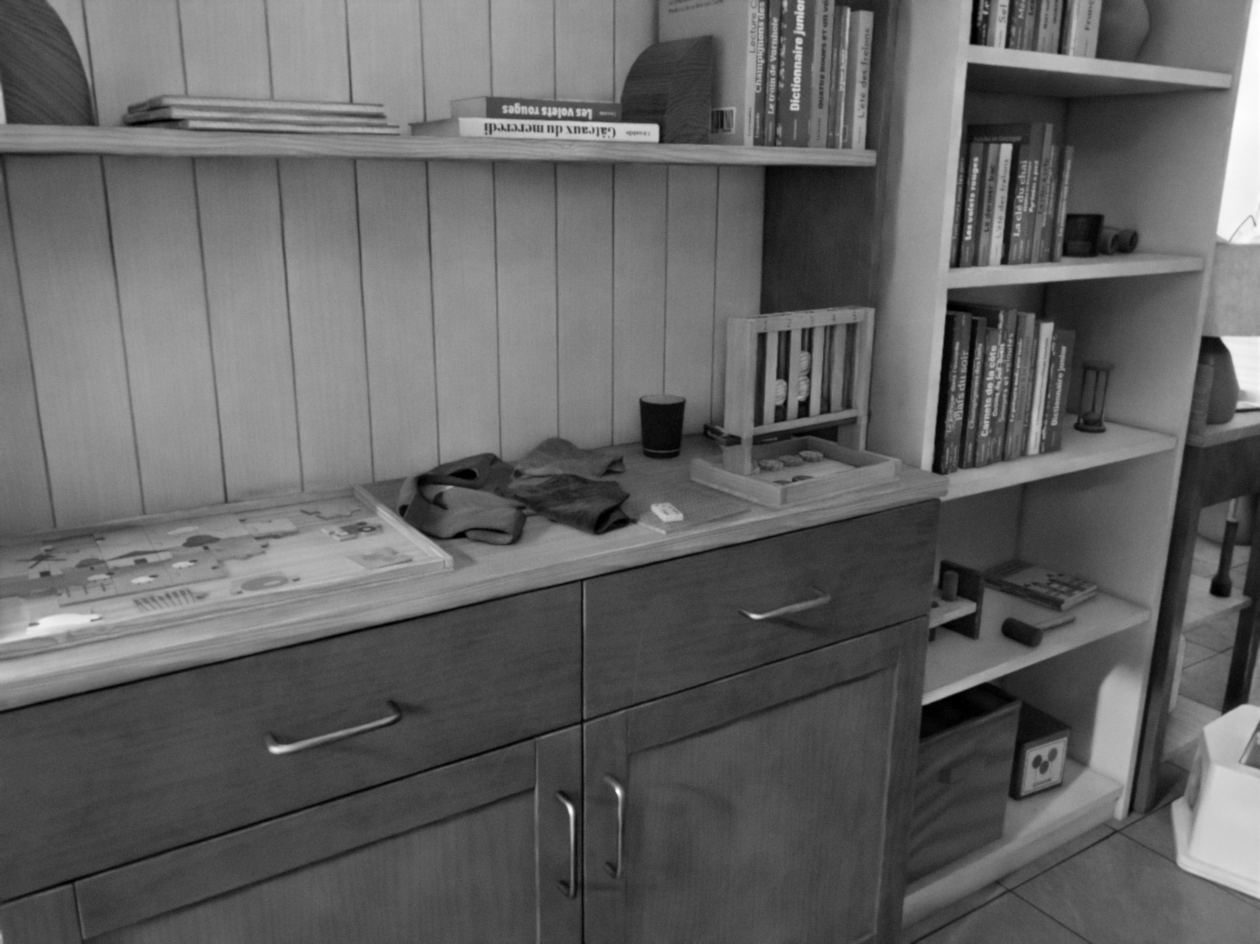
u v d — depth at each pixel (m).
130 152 0.959
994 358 1.666
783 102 1.375
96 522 1.192
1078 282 2.053
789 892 1.499
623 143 1.238
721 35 1.364
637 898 1.334
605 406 1.590
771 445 1.513
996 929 1.831
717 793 1.371
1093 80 1.659
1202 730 2.095
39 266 1.141
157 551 1.130
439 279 1.397
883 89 1.438
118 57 1.137
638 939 1.352
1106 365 1.918
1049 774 2.089
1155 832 2.108
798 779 1.454
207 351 1.257
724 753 1.361
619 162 1.301
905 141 1.488
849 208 1.520
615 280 1.549
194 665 0.943
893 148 1.508
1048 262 1.699
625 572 1.194
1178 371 1.913
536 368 1.509
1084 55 1.624
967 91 1.864
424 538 1.151
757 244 1.680
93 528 1.186
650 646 1.240
